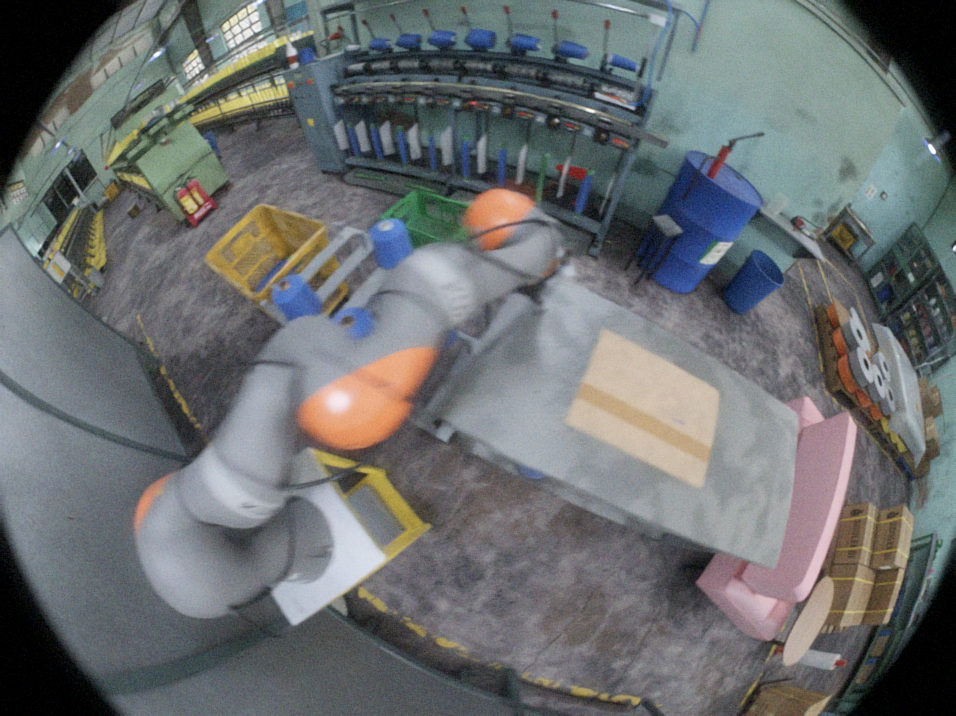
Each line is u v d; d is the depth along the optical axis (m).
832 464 0.629
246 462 0.274
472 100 1.428
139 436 0.741
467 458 1.385
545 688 0.855
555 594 1.093
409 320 0.354
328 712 0.329
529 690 0.819
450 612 1.055
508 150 2.160
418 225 2.091
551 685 0.862
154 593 0.282
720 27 0.585
